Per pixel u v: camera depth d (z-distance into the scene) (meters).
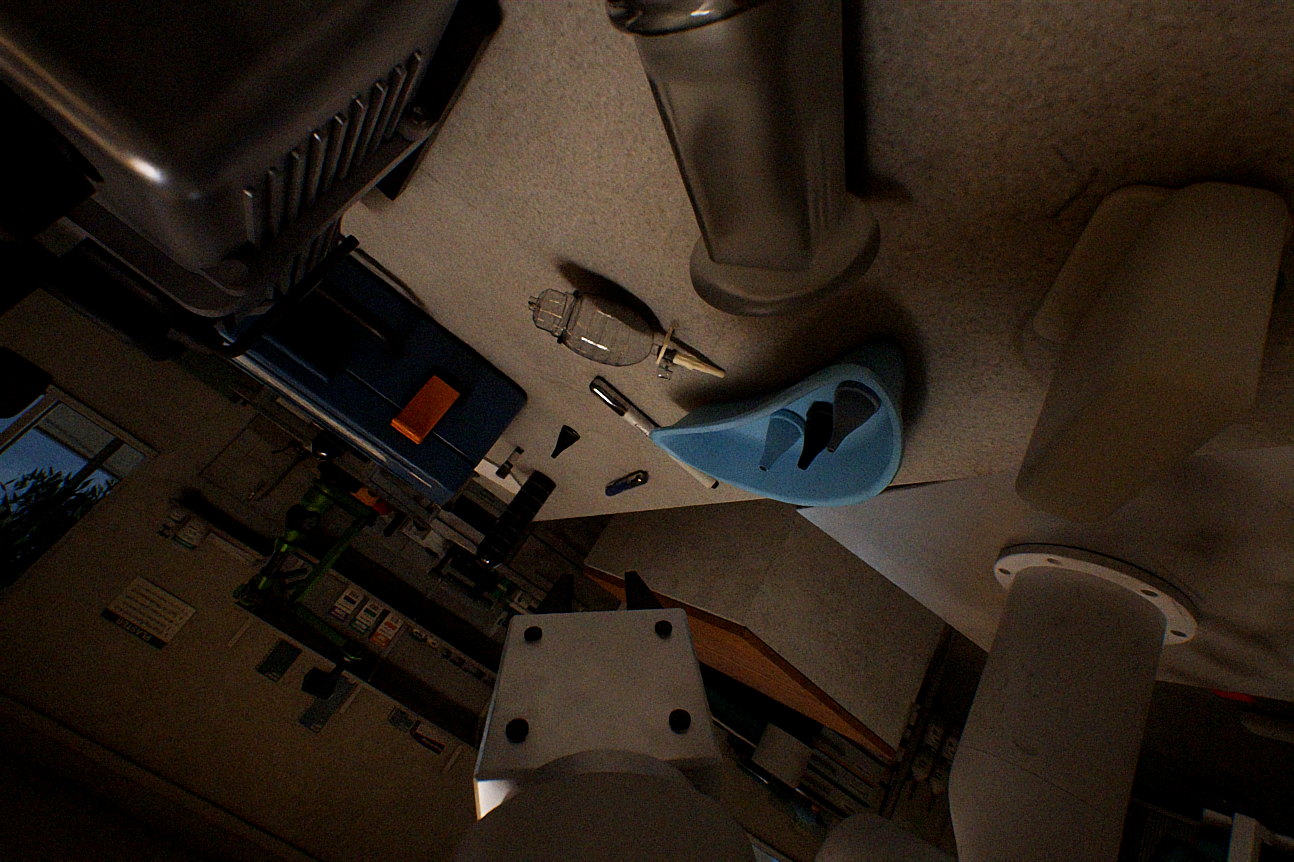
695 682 0.174
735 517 1.410
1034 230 0.173
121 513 2.697
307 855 2.711
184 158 0.142
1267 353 0.165
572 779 0.123
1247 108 0.127
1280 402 0.174
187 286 0.215
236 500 2.873
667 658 0.184
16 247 0.188
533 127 0.257
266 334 0.480
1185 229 0.132
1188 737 2.233
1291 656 0.379
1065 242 0.171
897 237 0.201
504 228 0.342
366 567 3.035
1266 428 0.184
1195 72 0.126
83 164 0.161
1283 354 0.163
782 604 1.228
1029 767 0.361
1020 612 0.427
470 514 3.274
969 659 2.863
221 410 2.916
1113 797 0.351
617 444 0.553
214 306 0.220
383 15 0.168
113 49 0.133
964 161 0.168
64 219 0.196
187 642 2.704
